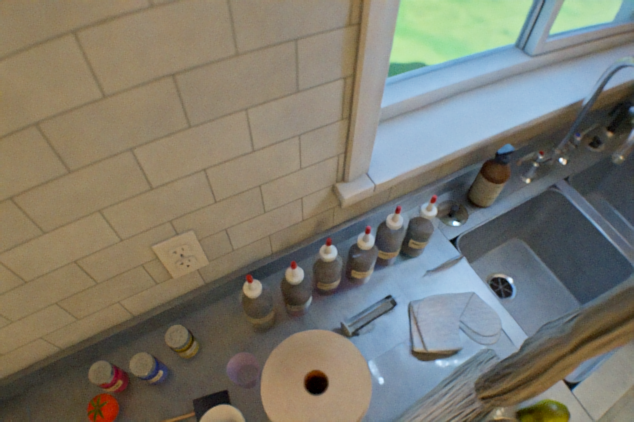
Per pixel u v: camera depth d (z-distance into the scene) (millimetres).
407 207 918
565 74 945
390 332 771
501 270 1134
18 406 656
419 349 738
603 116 1158
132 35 331
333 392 511
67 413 658
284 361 532
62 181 409
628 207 1232
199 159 494
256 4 370
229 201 591
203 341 747
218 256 694
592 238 962
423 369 733
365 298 809
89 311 619
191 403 684
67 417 654
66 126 363
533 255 1167
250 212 640
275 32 406
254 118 488
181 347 670
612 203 1283
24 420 643
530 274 1130
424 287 829
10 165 358
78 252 505
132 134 414
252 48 408
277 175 601
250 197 609
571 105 888
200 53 382
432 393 663
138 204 499
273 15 389
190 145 469
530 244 1172
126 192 472
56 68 315
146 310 710
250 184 585
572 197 988
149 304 699
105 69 342
